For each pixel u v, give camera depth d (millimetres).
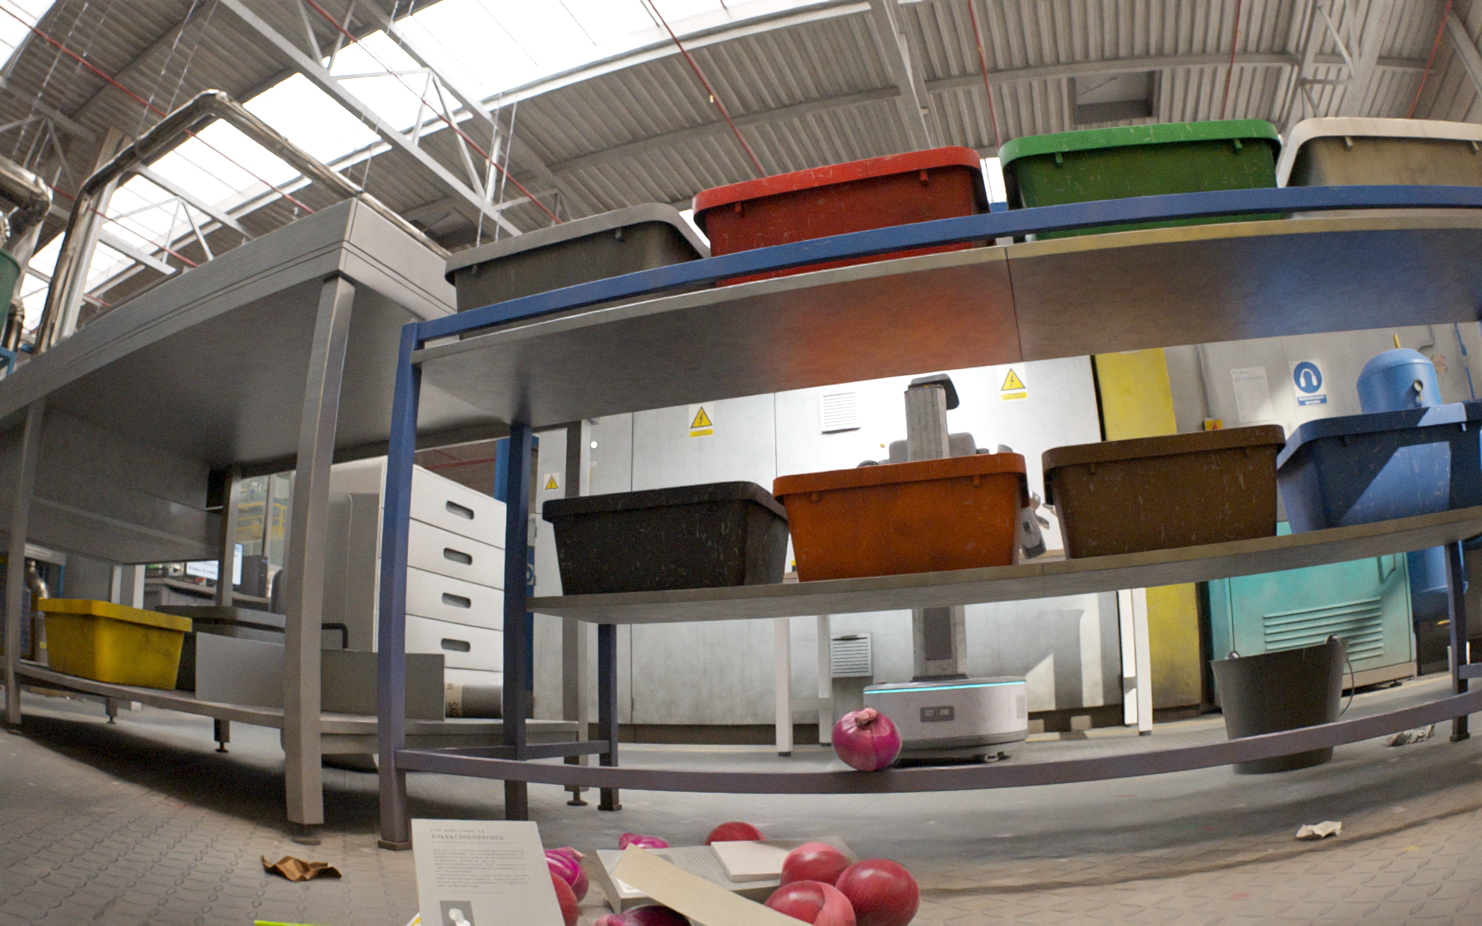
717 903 536
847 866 810
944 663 2575
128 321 1425
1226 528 1166
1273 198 880
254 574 5194
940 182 1070
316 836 1033
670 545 1447
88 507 1835
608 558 1481
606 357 1243
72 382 1498
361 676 1527
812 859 804
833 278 1036
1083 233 1004
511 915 583
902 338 1197
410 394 1226
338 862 927
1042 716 3770
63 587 3701
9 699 1414
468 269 1295
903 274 1011
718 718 4239
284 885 759
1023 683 2585
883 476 1331
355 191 4531
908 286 1042
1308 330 1122
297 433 2071
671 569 1441
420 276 1383
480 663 2664
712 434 4603
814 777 912
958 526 1301
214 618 1779
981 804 1568
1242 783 1333
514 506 1486
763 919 514
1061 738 3260
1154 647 3656
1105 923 654
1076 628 3782
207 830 967
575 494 1877
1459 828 601
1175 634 3635
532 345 1190
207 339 1465
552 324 1157
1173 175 971
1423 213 844
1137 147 989
